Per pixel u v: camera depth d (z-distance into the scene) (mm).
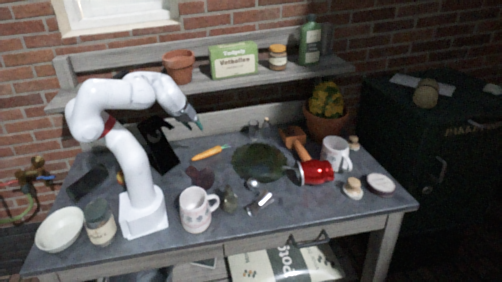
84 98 629
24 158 1266
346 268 1228
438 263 1384
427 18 1224
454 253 1366
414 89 1157
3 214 1377
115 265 819
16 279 1526
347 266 1235
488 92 1082
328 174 898
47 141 1248
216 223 832
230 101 1276
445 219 1204
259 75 1049
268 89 1271
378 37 1231
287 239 857
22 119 1194
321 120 1035
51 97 1168
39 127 1215
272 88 1271
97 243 782
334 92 1029
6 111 1171
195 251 835
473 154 1066
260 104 1299
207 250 840
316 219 813
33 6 1021
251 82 1012
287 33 1148
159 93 768
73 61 1092
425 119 968
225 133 1242
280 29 1138
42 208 1389
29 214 1399
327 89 1036
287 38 1157
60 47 1093
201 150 1150
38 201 1372
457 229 1291
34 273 757
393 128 1144
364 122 1334
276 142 1151
